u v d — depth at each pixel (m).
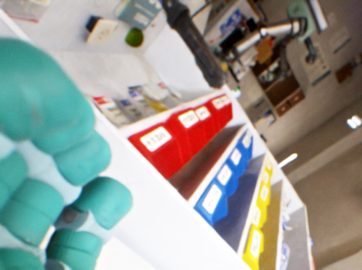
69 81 0.050
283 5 5.240
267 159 1.306
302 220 1.431
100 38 0.742
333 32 5.472
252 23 2.561
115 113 0.697
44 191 0.075
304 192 4.153
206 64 0.666
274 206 1.210
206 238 0.563
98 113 0.415
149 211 0.524
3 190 0.057
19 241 0.070
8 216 0.068
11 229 0.068
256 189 0.960
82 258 0.089
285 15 5.338
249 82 6.157
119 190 0.097
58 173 0.078
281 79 5.826
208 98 0.922
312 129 6.773
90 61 0.813
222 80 0.684
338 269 2.038
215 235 0.566
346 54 5.704
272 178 1.458
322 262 2.585
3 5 0.499
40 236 0.075
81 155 0.080
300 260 1.165
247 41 2.099
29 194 0.072
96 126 0.419
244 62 2.971
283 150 7.178
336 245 2.641
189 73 1.148
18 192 0.070
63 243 0.086
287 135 6.908
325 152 4.337
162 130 0.573
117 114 0.694
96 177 0.096
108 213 0.096
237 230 0.756
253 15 2.547
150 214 0.529
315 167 4.519
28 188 0.072
